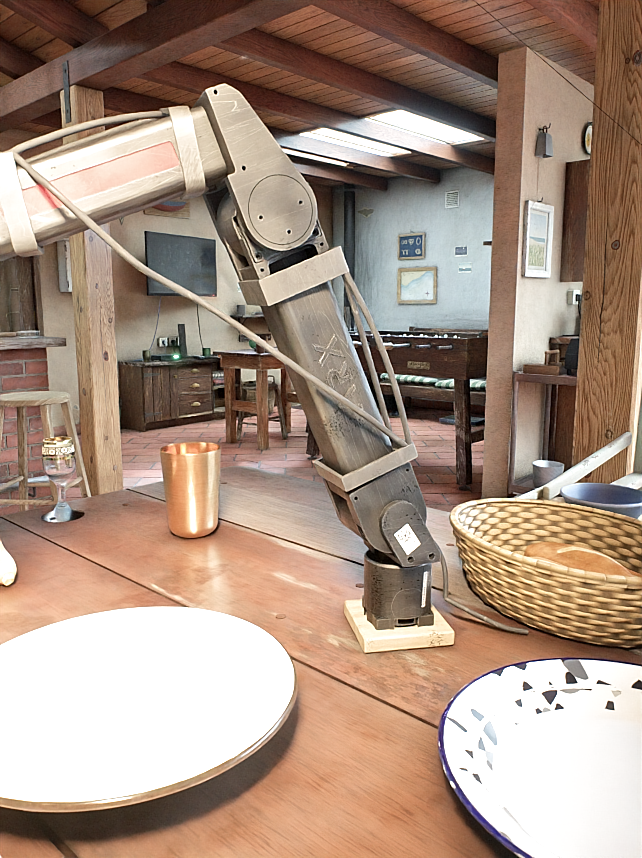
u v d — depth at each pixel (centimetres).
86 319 340.1
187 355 667.8
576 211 372.7
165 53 282.7
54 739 46.1
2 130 403.8
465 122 480.2
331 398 54.6
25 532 91.0
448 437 571.2
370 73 402.6
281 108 442.2
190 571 77.7
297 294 52.2
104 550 84.5
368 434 56.3
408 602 60.0
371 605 61.3
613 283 167.0
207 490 87.0
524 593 61.9
